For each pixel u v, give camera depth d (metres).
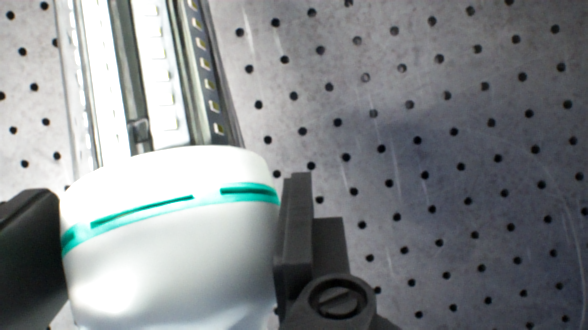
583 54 0.272
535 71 0.275
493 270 0.295
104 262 0.090
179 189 0.093
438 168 0.287
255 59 0.282
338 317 0.063
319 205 0.294
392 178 0.289
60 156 0.306
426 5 0.272
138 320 0.088
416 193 0.290
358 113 0.284
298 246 0.075
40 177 0.301
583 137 0.279
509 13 0.271
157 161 0.096
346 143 0.287
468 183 0.287
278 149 0.290
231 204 0.097
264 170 0.115
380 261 0.298
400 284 0.300
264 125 0.288
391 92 0.281
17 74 0.291
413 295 0.300
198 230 0.091
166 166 0.095
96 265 0.090
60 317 0.316
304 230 0.080
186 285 0.088
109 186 0.094
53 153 0.299
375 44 0.277
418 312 0.311
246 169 0.106
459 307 0.300
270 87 0.284
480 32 0.273
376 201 0.292
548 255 0.292
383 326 0.067
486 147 0.283
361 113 0.284
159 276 0.087
